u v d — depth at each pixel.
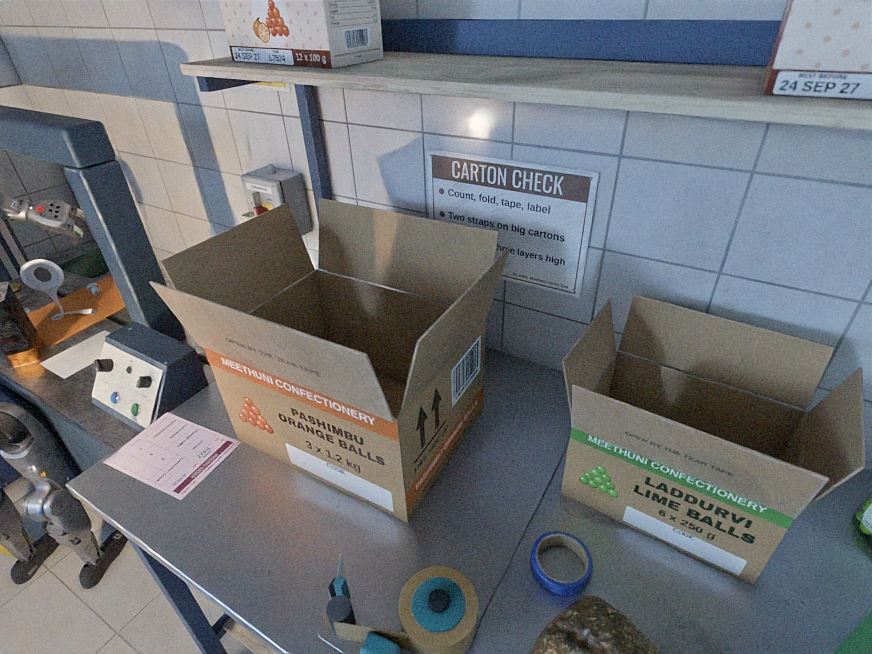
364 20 0.785
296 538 0.816
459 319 0.731
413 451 0.777
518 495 0.873
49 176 1.888
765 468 0.597
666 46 0.715
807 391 0.781
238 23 0.822
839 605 0.708
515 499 0.867
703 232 0.845
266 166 1.303
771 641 0.672
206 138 1.384
